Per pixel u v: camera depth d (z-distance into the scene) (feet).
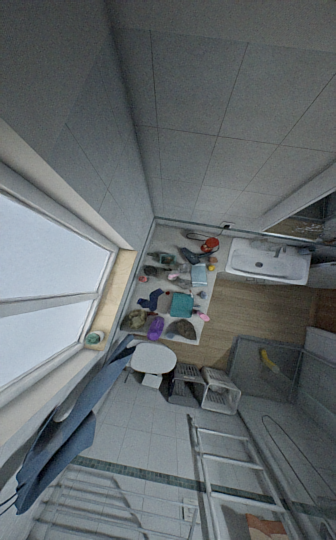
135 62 1.218
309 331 6.664
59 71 0.824
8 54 0.623
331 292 7.042
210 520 2.715
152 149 1.995
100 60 1.051
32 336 1.790
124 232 2.375
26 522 2.047
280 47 1.027
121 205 2.004
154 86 1.347
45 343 2.046
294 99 1.274
